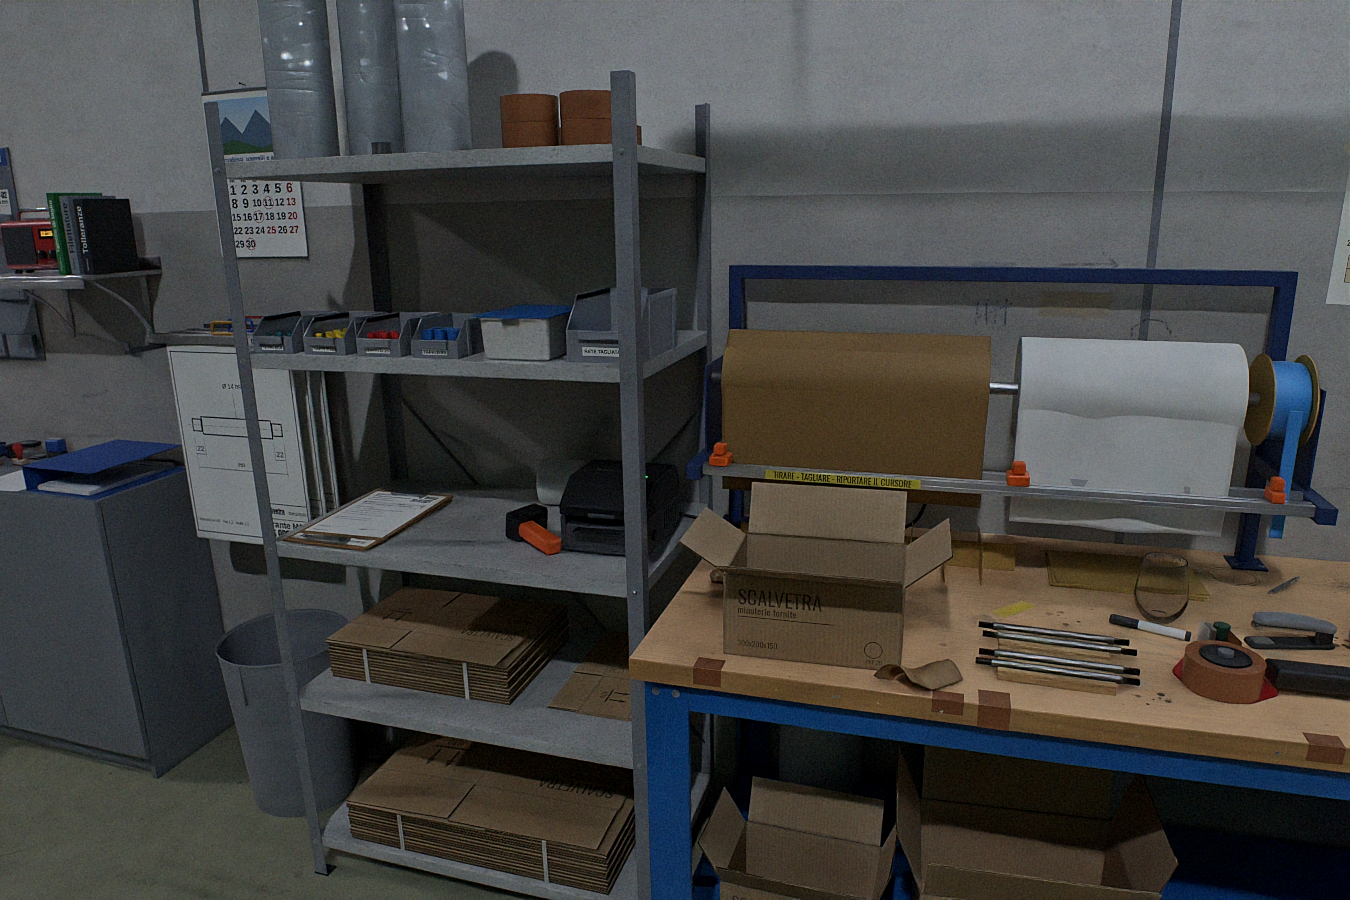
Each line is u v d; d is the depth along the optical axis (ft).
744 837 6.289
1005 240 6.265
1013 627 5.101
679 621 5.426
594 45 6.748
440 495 7.564
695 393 7.231
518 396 7.706
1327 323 5.804
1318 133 5.547
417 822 7.005
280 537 6.749
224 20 7.608
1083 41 5.807
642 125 6.800
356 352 6.182
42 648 8.595
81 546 8.047
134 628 8.341
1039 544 6.567
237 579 9.223
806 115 6.438
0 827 7.932
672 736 5.114
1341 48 5.393
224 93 7.755
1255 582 5.816
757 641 4.936
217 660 9.377
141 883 7.273
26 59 8.341
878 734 4.740
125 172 8.327
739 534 5.416
